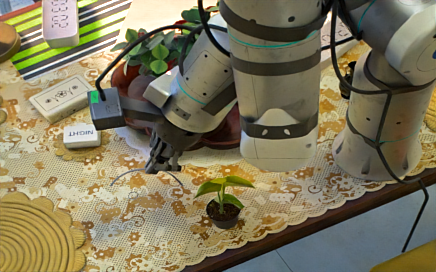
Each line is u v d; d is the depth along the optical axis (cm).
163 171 122.9
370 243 203.0
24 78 145.9
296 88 82.1
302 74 80.5
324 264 201.4
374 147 117.4
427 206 206.8
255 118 87.4
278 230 123.8
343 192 126.1
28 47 149.9
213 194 128.6
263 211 125.9
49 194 132.2
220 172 130.7
